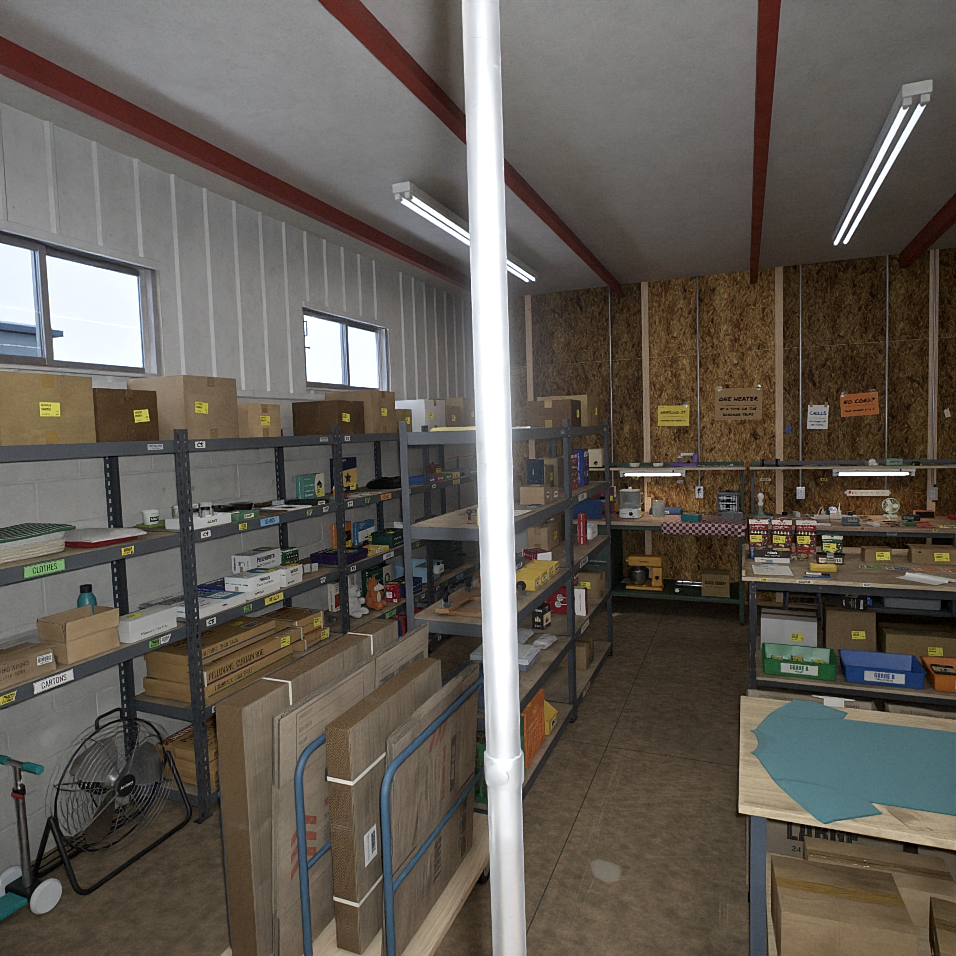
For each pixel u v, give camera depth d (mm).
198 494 3637
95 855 2801
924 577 3670
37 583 2801
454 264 5578
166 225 3447
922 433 5701
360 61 2477
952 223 4367
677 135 3206
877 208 4416
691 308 6354
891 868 2114
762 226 4756
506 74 2603
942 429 5642
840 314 5873
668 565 6623
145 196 3325
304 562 4338
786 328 6050
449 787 2228
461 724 2291
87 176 3028
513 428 3093
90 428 2545
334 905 2128
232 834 1937
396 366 5728
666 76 2654
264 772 1964
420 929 2068
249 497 4013
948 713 2722
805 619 4305
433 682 2436
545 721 3574
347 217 4211
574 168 3580
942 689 3615
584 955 2189
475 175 308
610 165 3554
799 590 3808
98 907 2484
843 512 5984
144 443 2749
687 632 5558
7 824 2675
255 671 3390
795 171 3715
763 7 2019
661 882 2529
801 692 4252
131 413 2740
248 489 4005
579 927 2314
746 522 5688
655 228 4729
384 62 2261
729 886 2493
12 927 2389
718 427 6342
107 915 2440
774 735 2103
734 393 6259
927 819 1640
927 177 3861
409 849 1967
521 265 5428
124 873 2678
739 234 4944
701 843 2757
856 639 4174
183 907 2473
